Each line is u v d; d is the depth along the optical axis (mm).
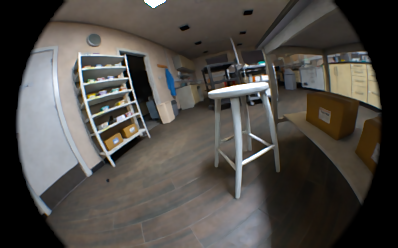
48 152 348
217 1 1311
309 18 89
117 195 598
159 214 453
